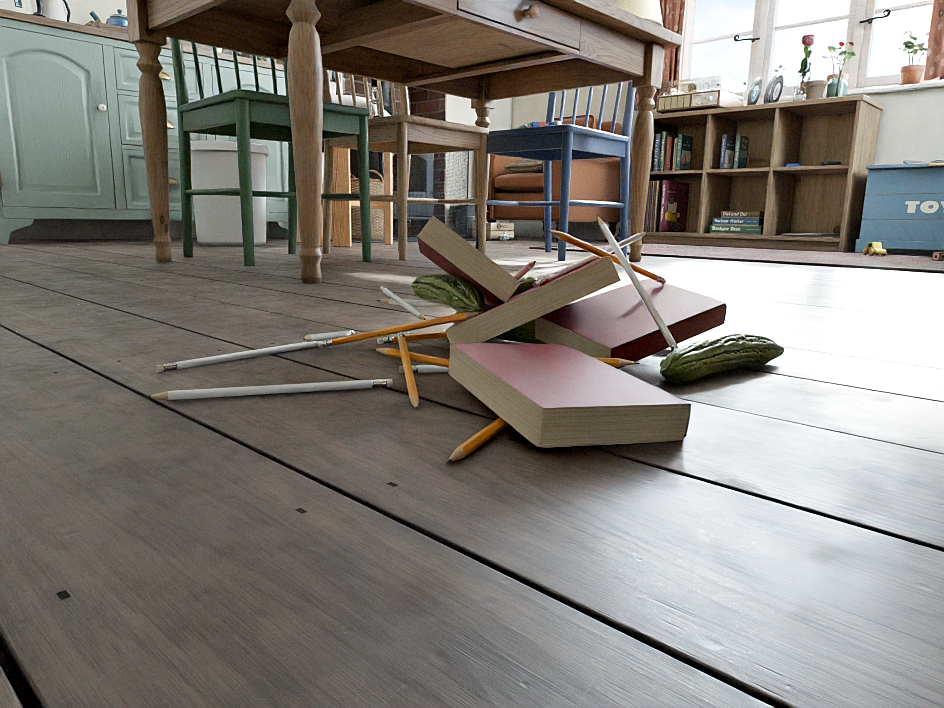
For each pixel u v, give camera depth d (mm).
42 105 2679
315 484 360
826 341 833
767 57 4183
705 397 557
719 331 893
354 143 2281
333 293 1231
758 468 397
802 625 243
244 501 337
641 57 2181
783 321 998
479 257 660
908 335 894
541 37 1814
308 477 376
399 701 201
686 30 4509
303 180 1347
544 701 202
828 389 593
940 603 259
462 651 224
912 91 3529
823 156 3830
